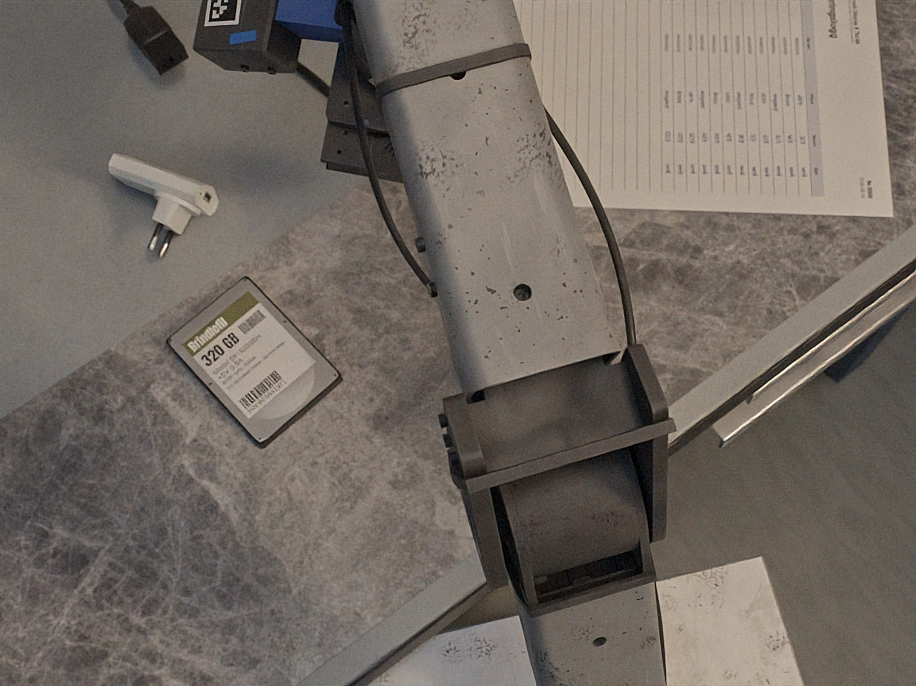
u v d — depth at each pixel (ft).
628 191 2.688
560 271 1.446
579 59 2.817
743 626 2.616
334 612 2.364
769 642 2.602
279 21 1.982
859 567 5.301
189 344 2.540
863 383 5.611
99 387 2.545
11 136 2.779
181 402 2.529
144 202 2.710
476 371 1.413
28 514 2.448
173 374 2.553
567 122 2.756
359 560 2.401
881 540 5.343
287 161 2.741
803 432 5.530
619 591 1.645
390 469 2.468
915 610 5.229
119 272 2.648
